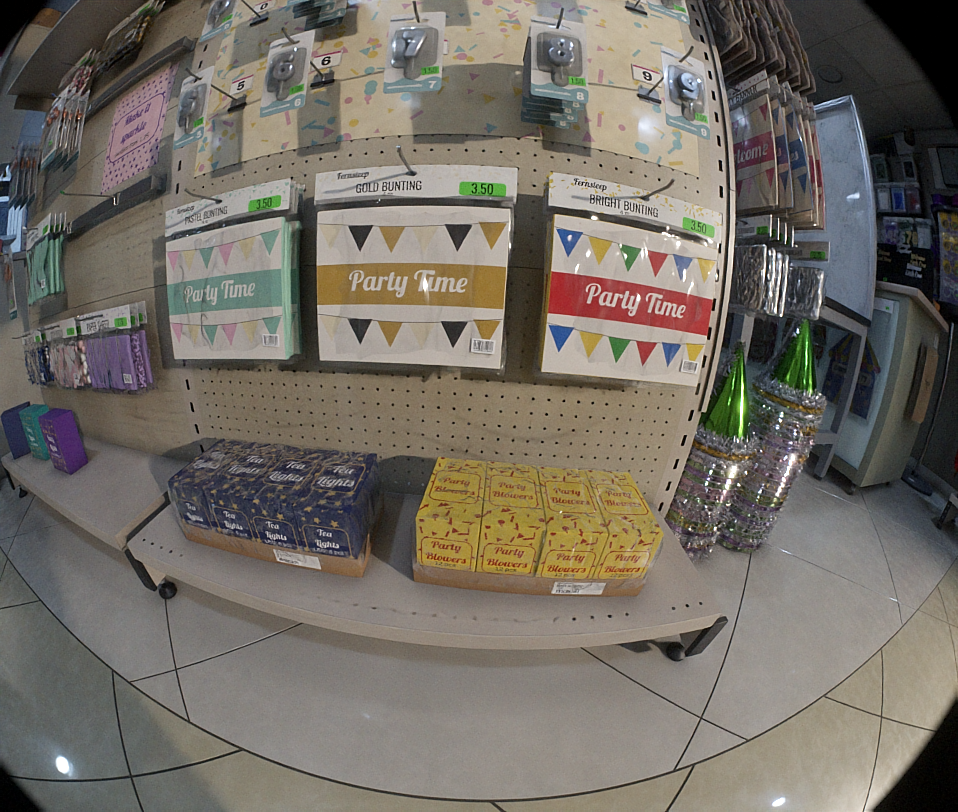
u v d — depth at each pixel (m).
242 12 0.261
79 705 0.155
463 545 0.383
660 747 0.264
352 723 0.328
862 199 0.498
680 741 0.262
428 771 0.271
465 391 0.529
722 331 0.455
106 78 0.255
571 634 0.336
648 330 0.398
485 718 0.352
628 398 0.515
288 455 0.487
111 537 0.367
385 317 0.416
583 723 0.331
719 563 0.606
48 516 0.488
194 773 0.175
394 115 0.379
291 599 0.360
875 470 0.667
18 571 0.281
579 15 0.277
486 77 0.347
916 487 0.621
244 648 0.406
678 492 0.625
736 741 0.222
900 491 0.665
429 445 0.566
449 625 0.352
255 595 0.353
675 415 0.519
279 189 0.361
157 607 0.417
